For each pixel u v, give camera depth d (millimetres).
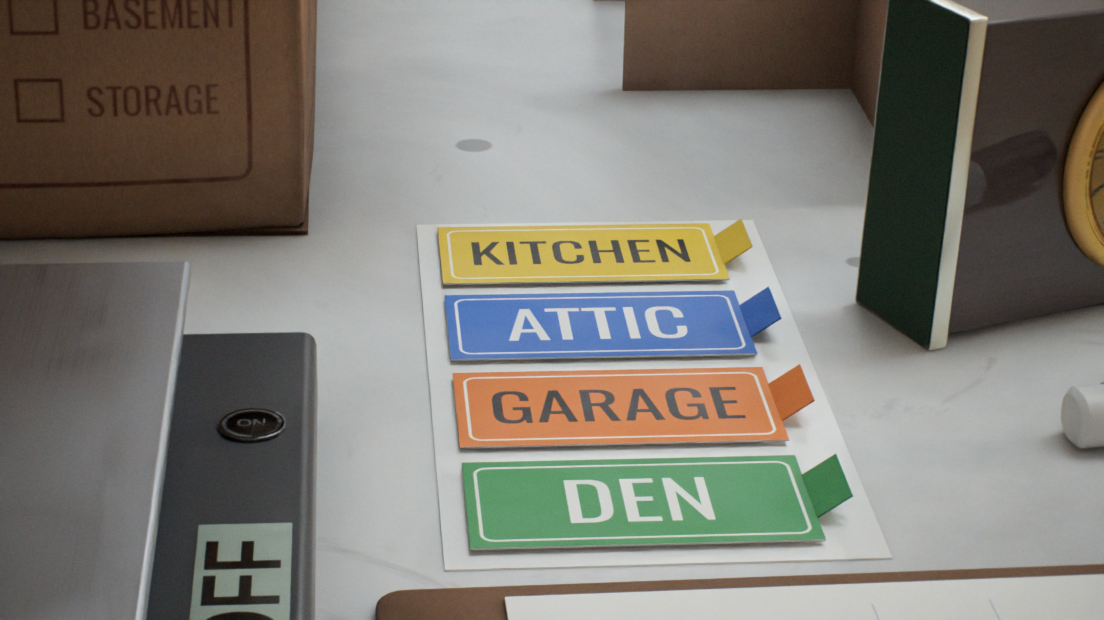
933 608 635
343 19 1097
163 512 622
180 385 689
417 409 743
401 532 674
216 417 671
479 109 992
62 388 643
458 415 734
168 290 703
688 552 666
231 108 843
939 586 646
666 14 1003
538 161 939
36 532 574
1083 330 806
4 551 565
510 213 890
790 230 880
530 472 702
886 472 712
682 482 699
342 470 707
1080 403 721
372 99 1000
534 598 636
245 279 830
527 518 677
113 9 823
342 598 642
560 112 990
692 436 725
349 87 1013
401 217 884
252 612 577
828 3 1007
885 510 691
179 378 693
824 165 941
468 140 958
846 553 667
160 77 835
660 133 970
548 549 666
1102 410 720
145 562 562
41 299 695
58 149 843
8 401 636
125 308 691
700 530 673
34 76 831
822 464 702
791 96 1014
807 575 652
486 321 797
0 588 550
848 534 677
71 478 598
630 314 804
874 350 789
